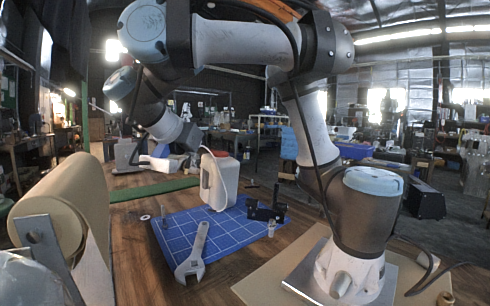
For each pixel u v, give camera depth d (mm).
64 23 365
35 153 2611
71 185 201
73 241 165
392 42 6290
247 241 401
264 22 9384
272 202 570
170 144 349
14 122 2054
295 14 6972
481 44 3613
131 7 130
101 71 7403
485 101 2641
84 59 766
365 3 6138
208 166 524
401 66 6512
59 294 76
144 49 139
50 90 3834
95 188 279
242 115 13234
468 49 4094
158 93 268
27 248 84
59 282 83
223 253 358
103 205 310
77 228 168
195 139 361
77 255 187
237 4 134
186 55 162
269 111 6309
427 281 220
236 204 593
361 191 214
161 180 800
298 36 178
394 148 2910
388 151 2823
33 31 2199
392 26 6386
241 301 245
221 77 11650
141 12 132
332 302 217
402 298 205
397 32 6339
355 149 2219
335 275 231
